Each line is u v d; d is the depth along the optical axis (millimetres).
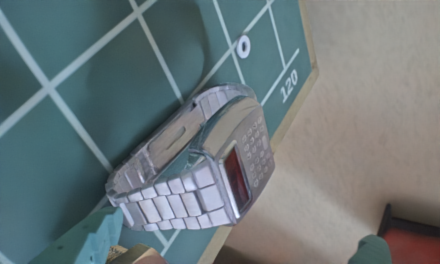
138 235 174
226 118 141
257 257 766
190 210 142
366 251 97
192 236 207
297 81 293
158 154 173
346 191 470
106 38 146
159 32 168
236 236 746
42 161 131
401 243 396
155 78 170
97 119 148
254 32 233
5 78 117
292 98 289
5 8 114
